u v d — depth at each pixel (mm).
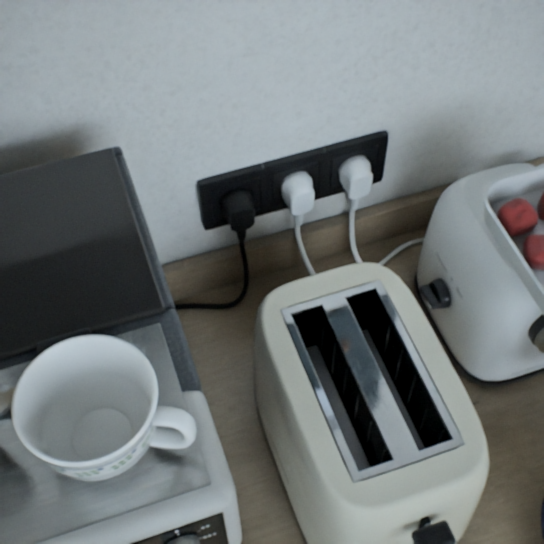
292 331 776
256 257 1009
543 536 777
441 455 704
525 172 793
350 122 897
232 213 903
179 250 976
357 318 841
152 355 599
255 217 975
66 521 530
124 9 689
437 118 942
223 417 933
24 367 595
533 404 936
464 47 863
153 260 649
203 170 879
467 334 891
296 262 1047
